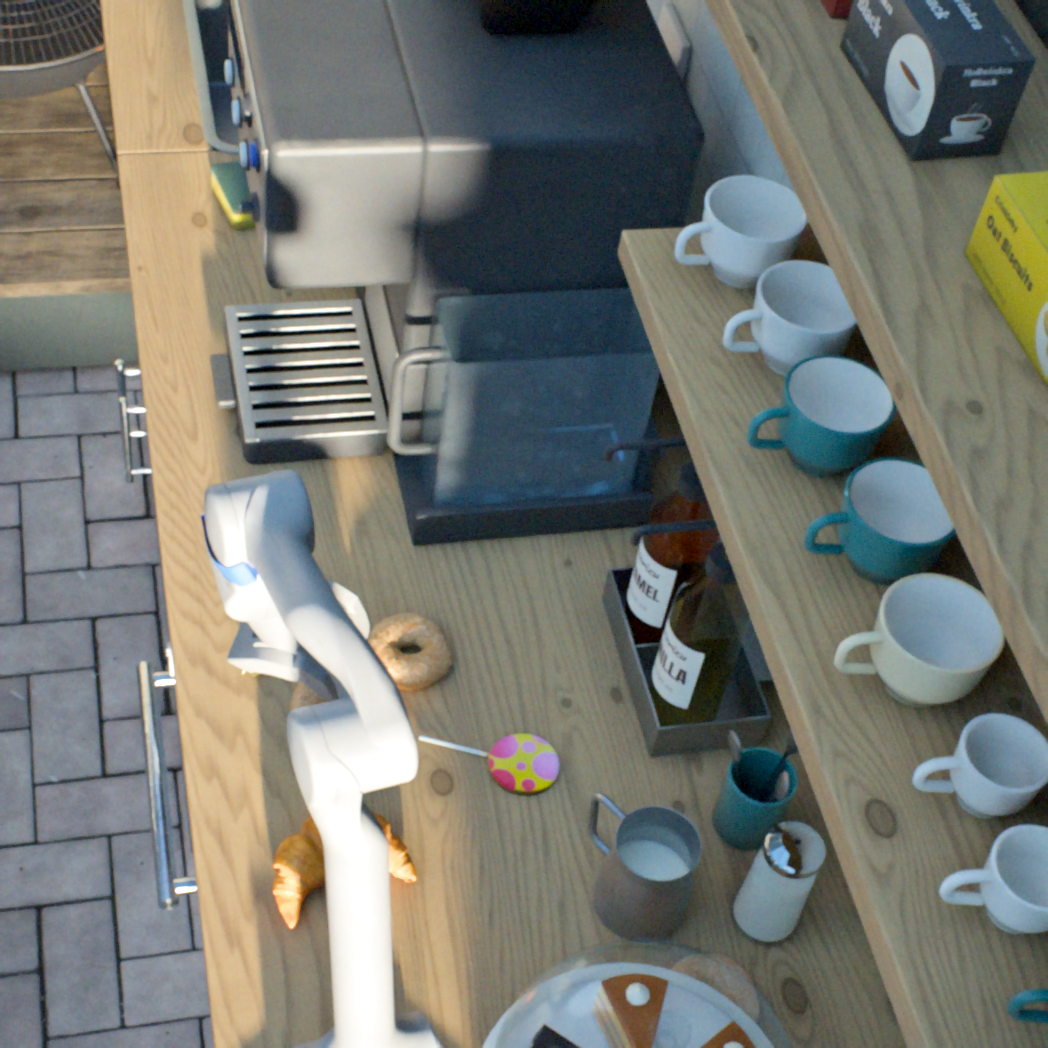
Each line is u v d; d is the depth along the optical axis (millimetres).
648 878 1549
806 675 1246
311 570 1237
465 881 1648
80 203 3230
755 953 1639
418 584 1870
